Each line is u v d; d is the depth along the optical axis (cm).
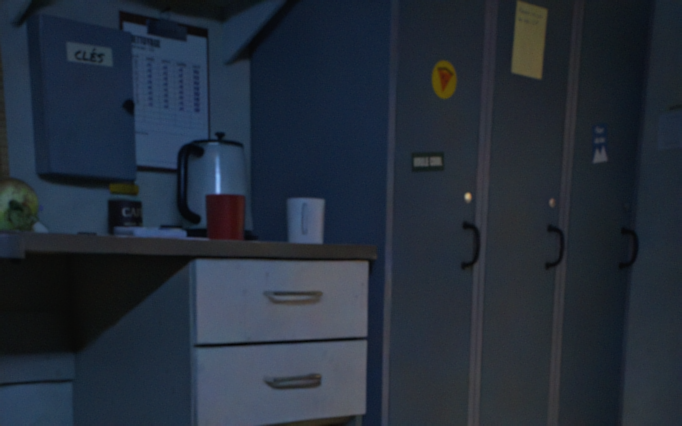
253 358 199.4
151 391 204.3
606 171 264.5
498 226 241.6
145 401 206.4
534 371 256.9
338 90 226.8
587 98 255.8
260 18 233.2
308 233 211.0
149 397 205.1
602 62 257.5
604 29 256.2
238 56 248.5
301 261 204.0
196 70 239.6
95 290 217.9
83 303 222.6
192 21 239.7
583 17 251.0
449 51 224.3
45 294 224.5
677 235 269.1
